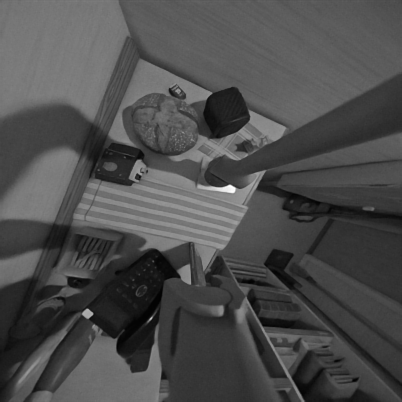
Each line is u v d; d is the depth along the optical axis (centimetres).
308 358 69.4
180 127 30.1
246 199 44.7
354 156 48.0
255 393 5.5
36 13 15.8
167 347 11.7
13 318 35.9
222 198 43.3
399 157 41.6
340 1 16.7
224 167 26.5
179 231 43.0
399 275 104.9
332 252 150.1
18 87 17.2
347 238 143.8
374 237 126.3
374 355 95.5
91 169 34.8
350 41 19.8
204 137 38.5
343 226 151.9
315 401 60.9
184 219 42.5
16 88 17.1
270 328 73.8
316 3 17.4
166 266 42.6
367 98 7.6
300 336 77.1
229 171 26.1
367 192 52.3
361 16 17.3
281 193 145.0
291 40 21.7
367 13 17.0
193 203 41.8
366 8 16.6
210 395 5.4
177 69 33.6
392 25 17.3
